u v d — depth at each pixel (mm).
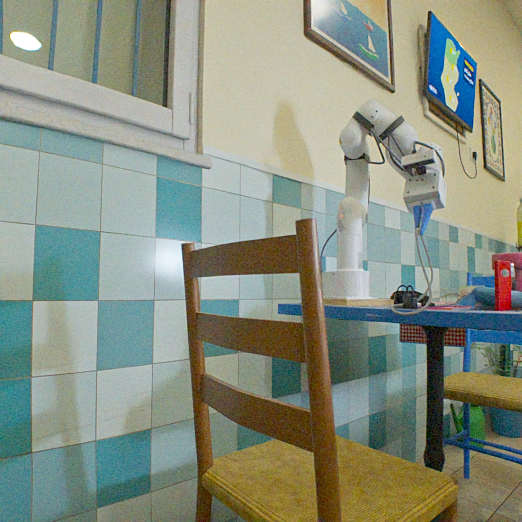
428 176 1047
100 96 964
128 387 984
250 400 626
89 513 903
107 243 962
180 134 1115
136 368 1000
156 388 1035
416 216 1032
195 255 756
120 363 973
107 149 970
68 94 912
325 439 510
